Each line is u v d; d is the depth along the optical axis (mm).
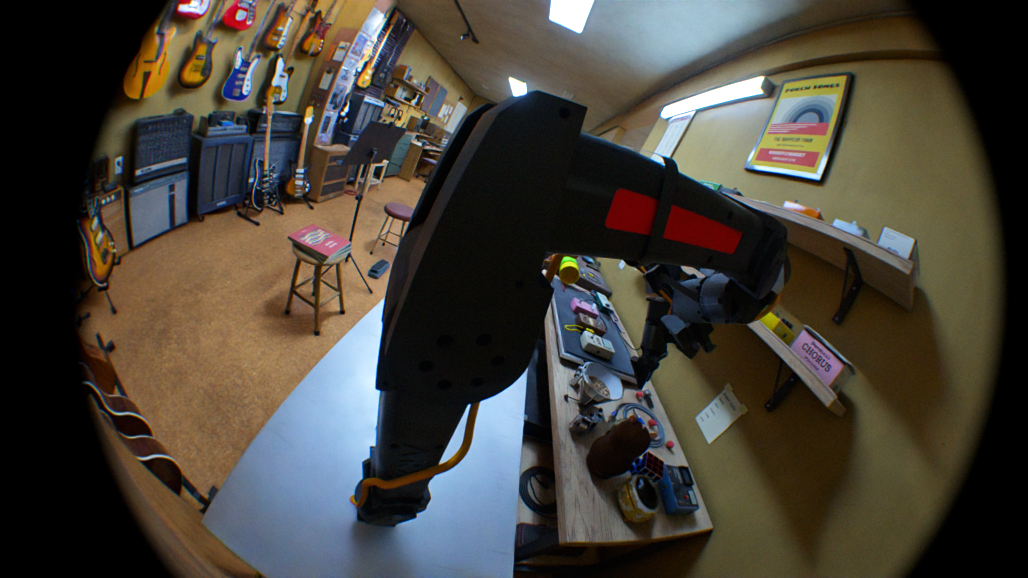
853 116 360
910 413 134
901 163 214
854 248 295
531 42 2345
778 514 313
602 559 664
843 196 426
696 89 1424
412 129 4565
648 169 97
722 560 348
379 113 2945
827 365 317
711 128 1204
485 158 60
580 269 1689
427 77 4100
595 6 1286
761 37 728
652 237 115
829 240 370
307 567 121
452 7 1906
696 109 1390
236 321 858
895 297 233
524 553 423
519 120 57
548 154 65
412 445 143
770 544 277
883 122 246
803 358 378
